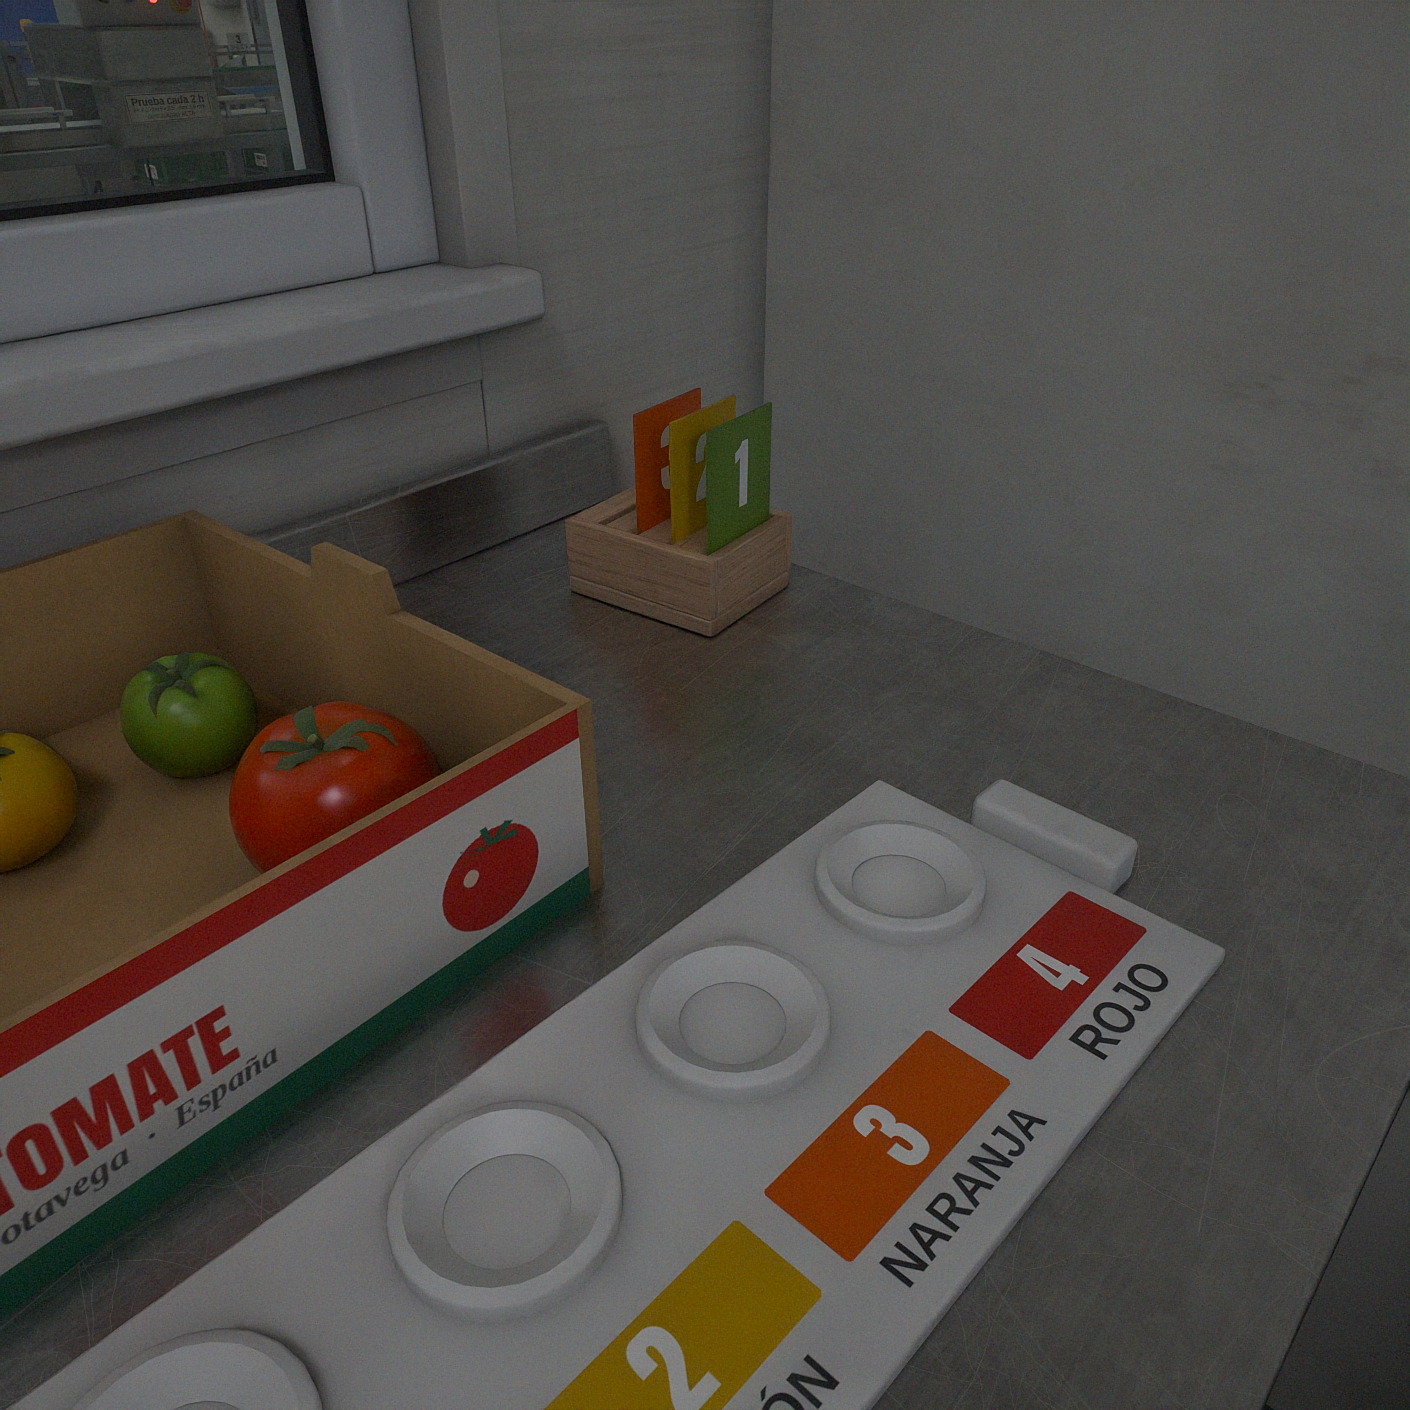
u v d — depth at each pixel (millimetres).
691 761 586
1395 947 473
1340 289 684
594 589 734
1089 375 804
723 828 539
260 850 459
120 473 612
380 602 515
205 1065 370
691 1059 406
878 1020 429
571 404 838
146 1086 356
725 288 918
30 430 538
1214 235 717
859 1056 415
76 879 503
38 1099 329
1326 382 709
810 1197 367
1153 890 502
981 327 843
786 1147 383
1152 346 768
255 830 457
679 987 438
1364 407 701
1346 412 708
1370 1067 421
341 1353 327
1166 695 638
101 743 593
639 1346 328
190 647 641
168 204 628
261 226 650
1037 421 843
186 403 588
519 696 474
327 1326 334
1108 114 729
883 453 944
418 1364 324
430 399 744
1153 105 710
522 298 722
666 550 684
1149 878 509
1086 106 736
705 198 867
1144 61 704
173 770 550
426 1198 363
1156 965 453
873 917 464
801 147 881
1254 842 530
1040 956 457
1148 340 768
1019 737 603
